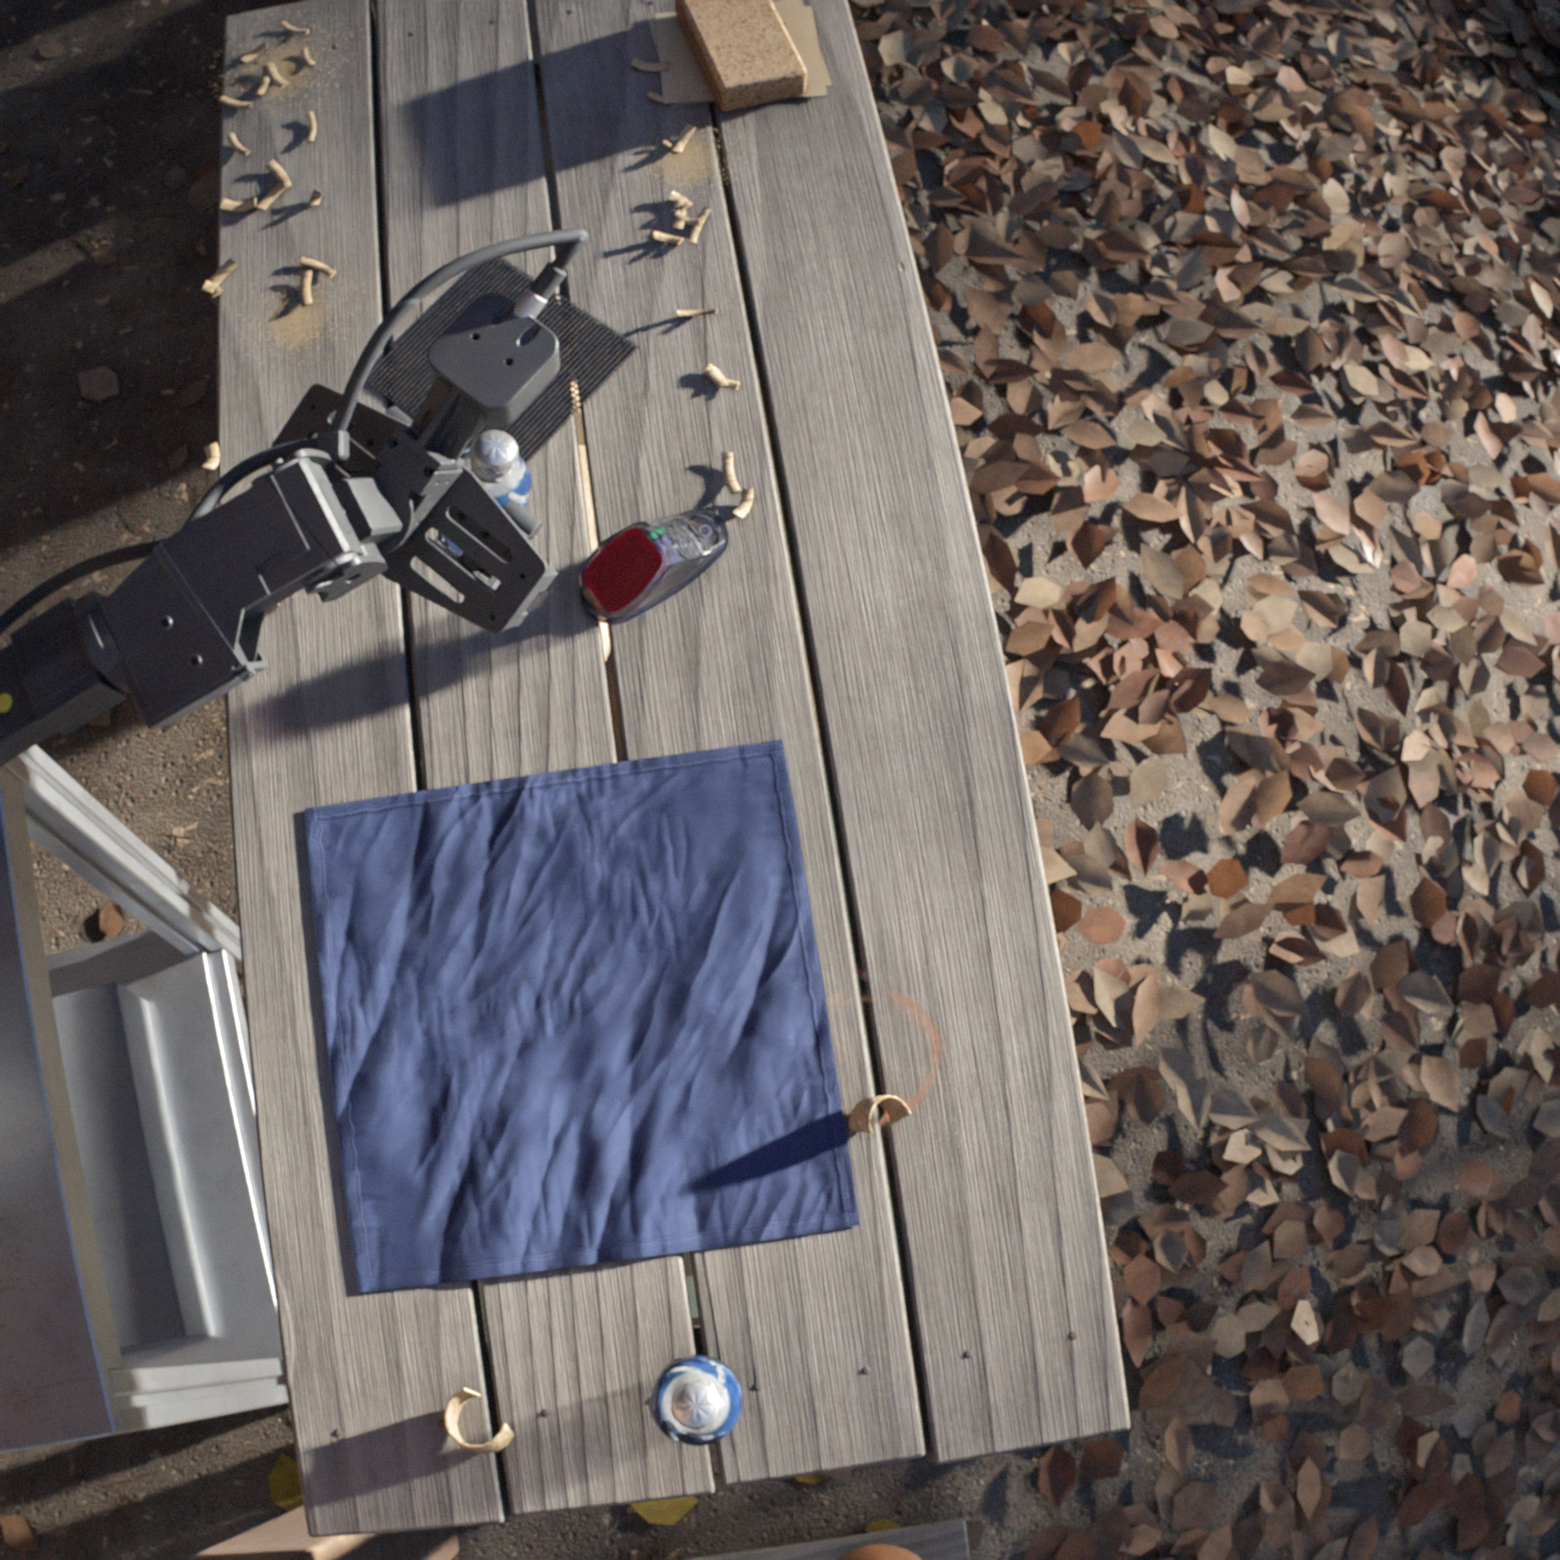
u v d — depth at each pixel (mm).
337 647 1040
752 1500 1692
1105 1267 958
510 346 749
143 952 1661
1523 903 1964
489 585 828
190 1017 1647
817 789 1020
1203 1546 1696
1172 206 2135
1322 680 2014
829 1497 1693
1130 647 1935
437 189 1118
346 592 774
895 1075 983
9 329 1998
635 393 1079
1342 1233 1842
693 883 1006
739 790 1019
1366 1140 1876
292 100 1139
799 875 1007
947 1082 982
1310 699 1966
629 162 1122
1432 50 2374
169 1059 1638
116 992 1550
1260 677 1962
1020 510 1967
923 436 1073
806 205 1114
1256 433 2090
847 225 1110
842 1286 956
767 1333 950
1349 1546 1731
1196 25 2245
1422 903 1937
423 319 1091
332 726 1029
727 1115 976
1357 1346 1813
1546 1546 1797
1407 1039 1888
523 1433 937
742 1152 972
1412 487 2068
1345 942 1905
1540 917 1969
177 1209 1568
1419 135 2291
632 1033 987
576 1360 946
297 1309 952
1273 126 2257
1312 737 1990
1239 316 2081
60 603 712
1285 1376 1751
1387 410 2125
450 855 1010
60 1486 1685
